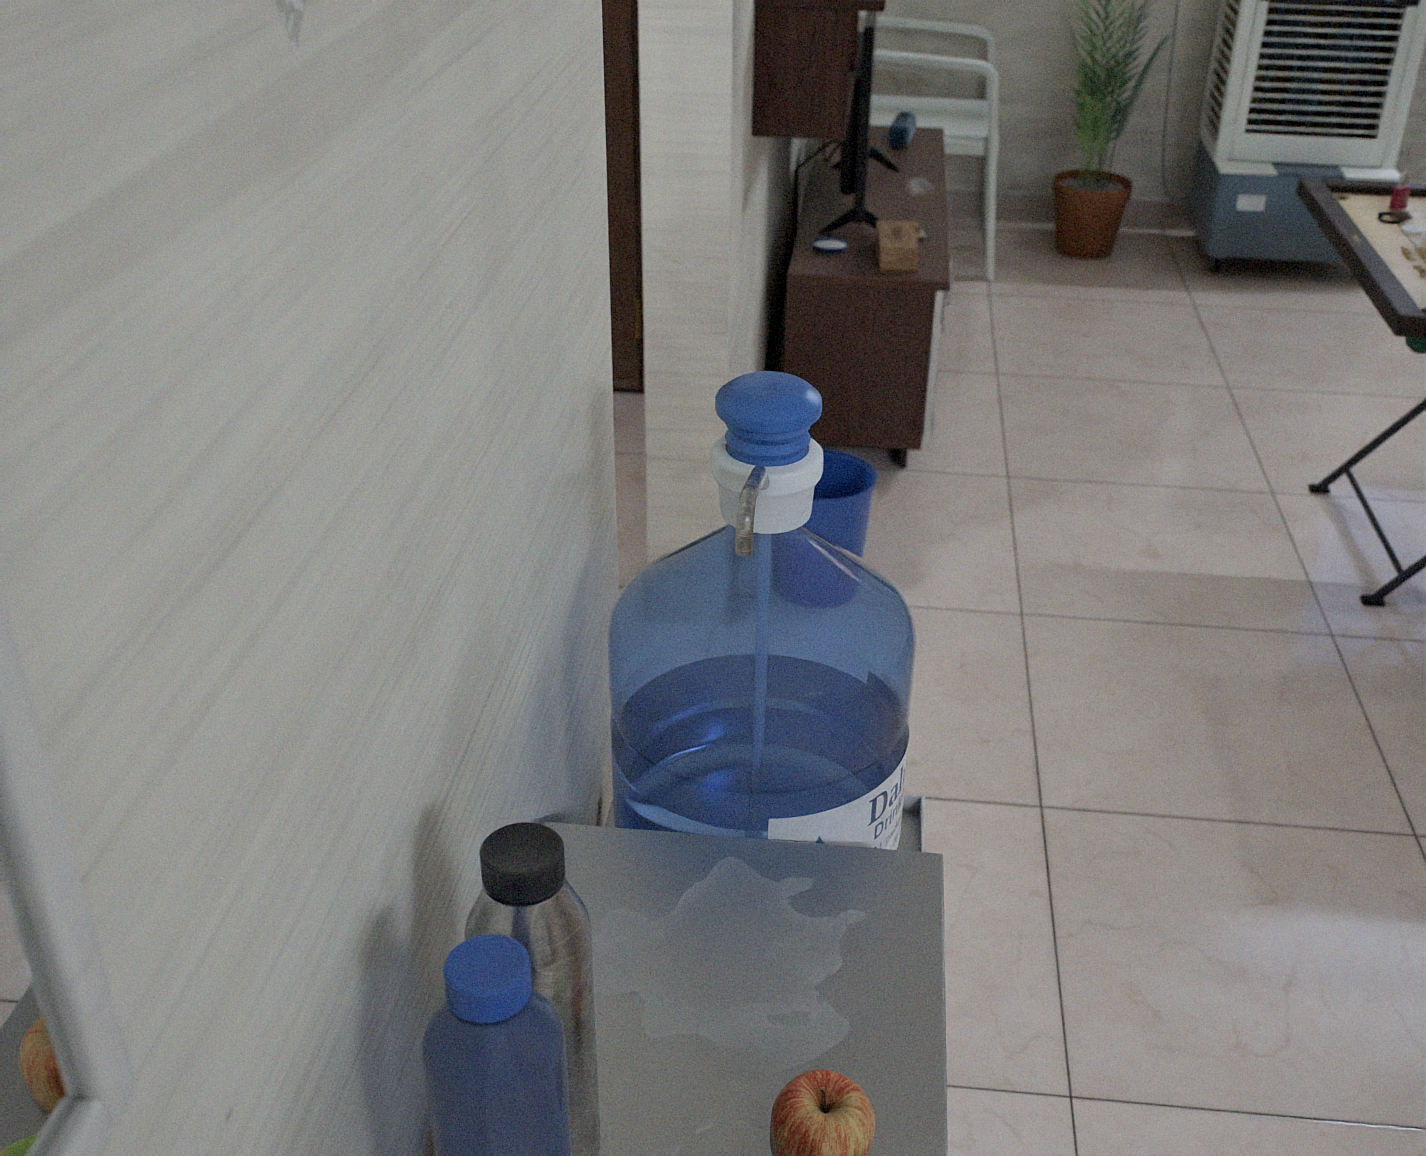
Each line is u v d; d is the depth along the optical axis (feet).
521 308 3.733
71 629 1.703
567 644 4.617
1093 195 15.751
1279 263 16.229
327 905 2.615
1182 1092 6.777
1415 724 9.178
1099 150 16.780
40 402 1.608
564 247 4.186
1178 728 9.097
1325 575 10.665
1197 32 16.060
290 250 2.257
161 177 1.841
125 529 1.811
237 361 2.096
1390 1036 7.079
